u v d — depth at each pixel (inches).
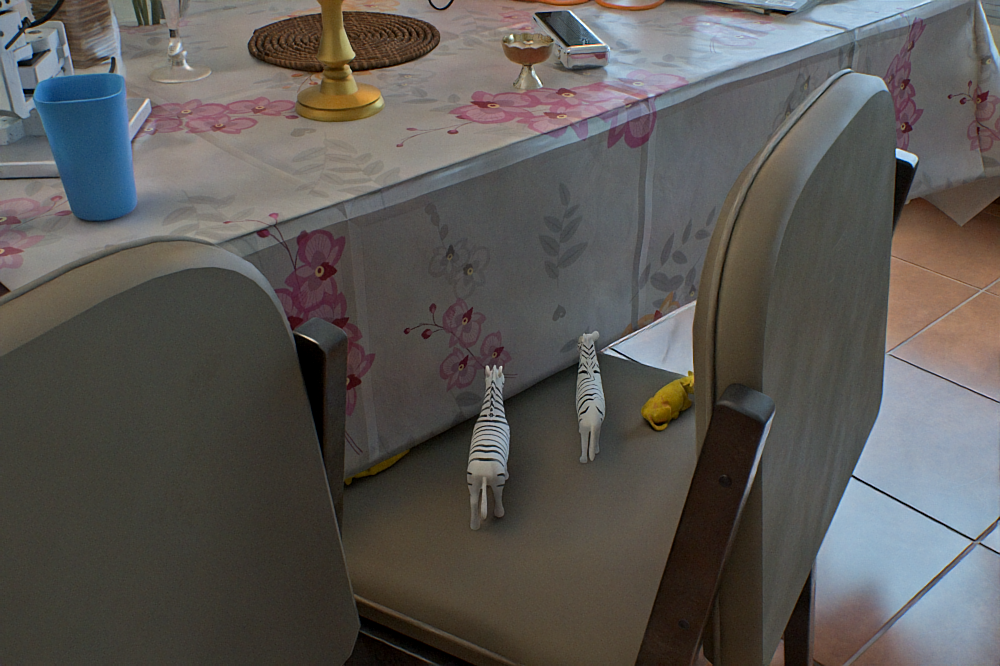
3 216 33.57
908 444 72.82
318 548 29.74
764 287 25.86
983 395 77.83
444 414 41.28
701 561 28.01
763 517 28.43
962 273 93.70
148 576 24.34
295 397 27.98
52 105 30.66
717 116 46.02
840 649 57.46
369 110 41.10
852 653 57.22
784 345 27.85
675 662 30.19
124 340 22.80
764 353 26.27
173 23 44.48
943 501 67.75
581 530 37.85
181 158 37.65
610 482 40.13
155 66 46.73
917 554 63.66
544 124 39.92
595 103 41.94
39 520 21.55
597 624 34.37
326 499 29.75
